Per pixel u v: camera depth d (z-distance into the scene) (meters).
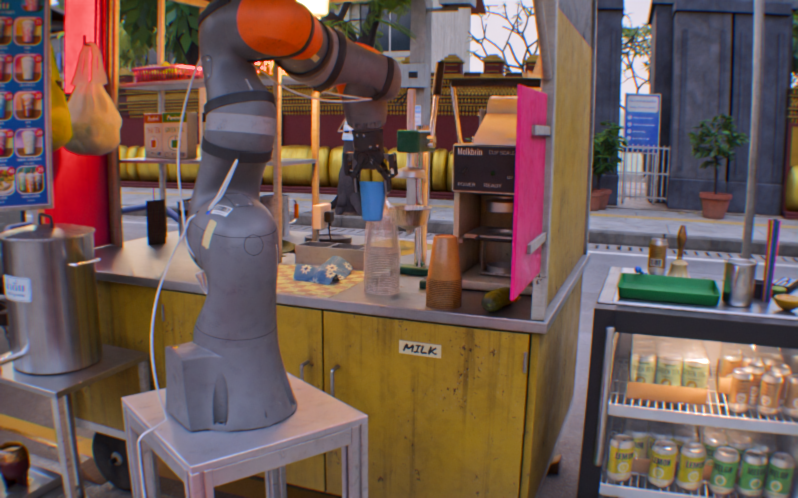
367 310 1.729
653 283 1.772
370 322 1.736
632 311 1.534
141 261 2.211
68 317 1.798
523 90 1.237
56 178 2.232
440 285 1.666
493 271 1.926
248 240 1.233
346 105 1.616
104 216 2.470
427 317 1.674
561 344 2.034
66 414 2.179
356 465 1.371
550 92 1.492
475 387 1.662
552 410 1.977
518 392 1.625
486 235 1.868
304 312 1.801
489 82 1.777
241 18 1.206
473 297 1.803
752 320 1.453
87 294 1.852
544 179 1.529
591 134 2.382
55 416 1.693
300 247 2.209
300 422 1.329
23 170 1.823
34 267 1.733
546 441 1.917
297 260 2.221
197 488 1.141
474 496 1.710
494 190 1.803
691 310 1.545
